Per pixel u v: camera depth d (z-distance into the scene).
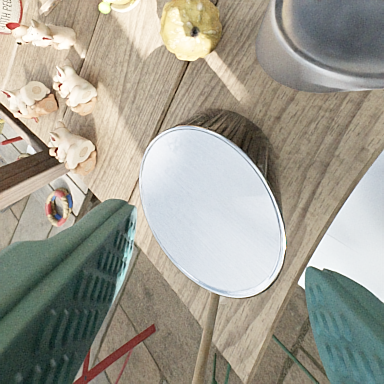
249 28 0.228
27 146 1.051
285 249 0.135
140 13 0.295
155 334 1.196
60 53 0.376
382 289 0.325
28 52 0.417
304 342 0.911
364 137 0.190
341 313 0.050
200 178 0.159
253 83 0.226
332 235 0.343
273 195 0.137
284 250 0.135
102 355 1.350
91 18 0.340
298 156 0.210
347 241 0.336
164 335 1.173
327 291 0.054
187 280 0.262
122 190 0.308
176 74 0.268
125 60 0.308
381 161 0.318
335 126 0.198
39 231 1.648
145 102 0.291
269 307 0.225
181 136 0.166
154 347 1.198
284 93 0.214
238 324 0.238
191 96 0.258
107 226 0.054
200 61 0.253
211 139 0.155
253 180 0.142
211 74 0.247
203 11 0.192
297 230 0.212
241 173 0.145
